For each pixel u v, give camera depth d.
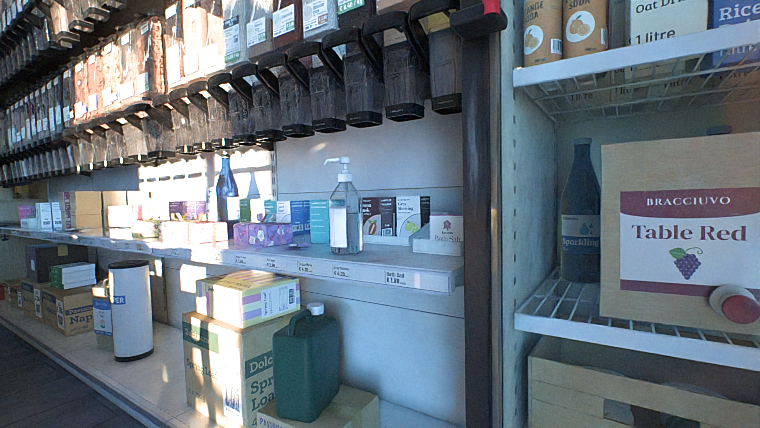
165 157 1.354
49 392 1.631
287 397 0.973
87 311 2.062
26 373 1.822
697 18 0.424
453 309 1.129
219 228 1.128
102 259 2.645
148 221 1.313
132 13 1.629
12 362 1.955
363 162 1.288
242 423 1.090
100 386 1.504
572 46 0.506
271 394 1.150
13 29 1.739
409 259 0.717
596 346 0.720
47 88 1.858
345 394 1.109
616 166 0.504
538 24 0.527
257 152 1.605
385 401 1.281
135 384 1.444
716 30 0.396
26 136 2.127
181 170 1.967
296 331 0.994
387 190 1.239
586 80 0.574
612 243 0.512
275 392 0.987
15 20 1.685
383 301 1.275
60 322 2.030
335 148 1.356
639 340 0.452
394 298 1.249
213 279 1.284
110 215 1.932
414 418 1.178
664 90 0.652
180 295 2.051
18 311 2.488
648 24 0.452
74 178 2.864
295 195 1.489
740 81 0.578
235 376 1.096
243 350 1.069
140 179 2.239
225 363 1.125
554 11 0.522
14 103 2.254
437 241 0.770
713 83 0.617
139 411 1.309
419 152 1.163
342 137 1.335
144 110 1.205
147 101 1.362
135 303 1.658
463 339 1.116
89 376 1.571
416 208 0.982
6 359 1.995
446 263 0.665
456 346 1.130
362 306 1.328
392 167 1.223
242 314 1.111
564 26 0.519
